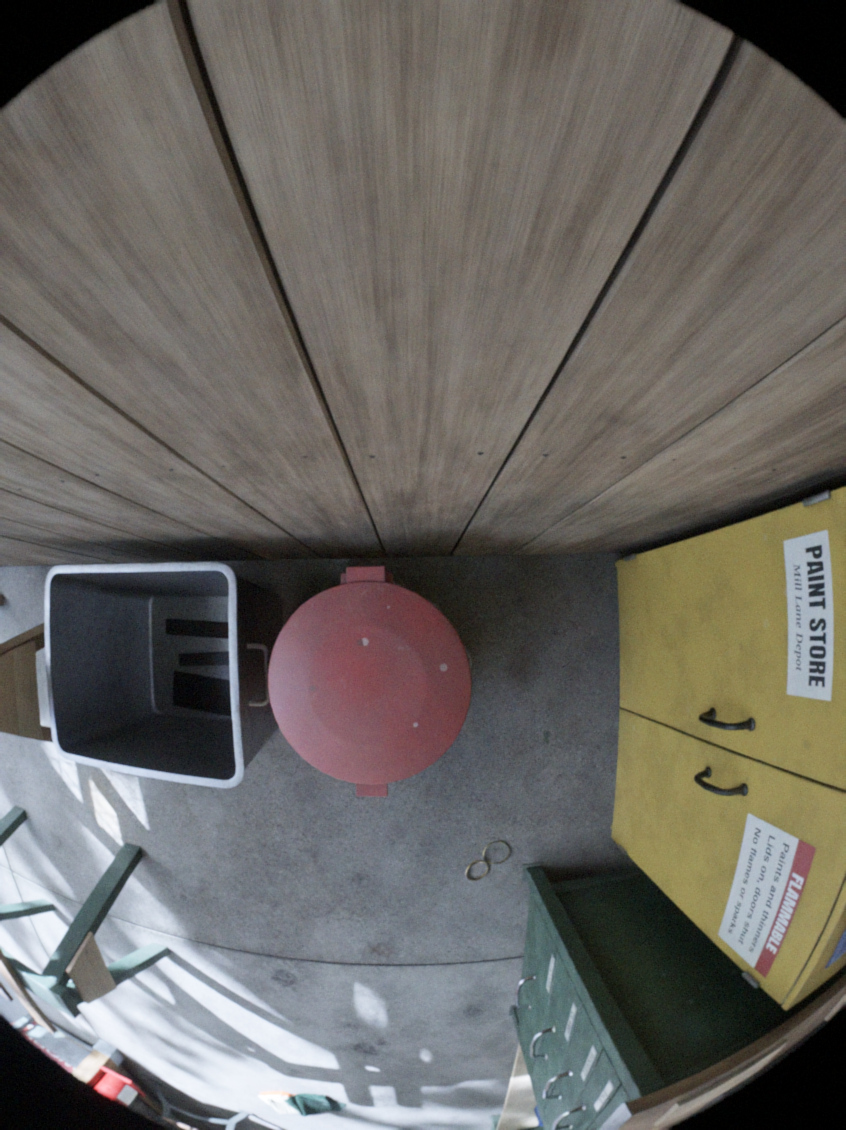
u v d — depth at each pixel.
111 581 0.874
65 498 0.482
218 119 0.090
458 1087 0.945
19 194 0.081
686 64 0.055
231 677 0.732
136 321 0.188
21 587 1.135
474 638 1.140
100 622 0.911
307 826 1.082
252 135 0.099
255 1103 0.888
